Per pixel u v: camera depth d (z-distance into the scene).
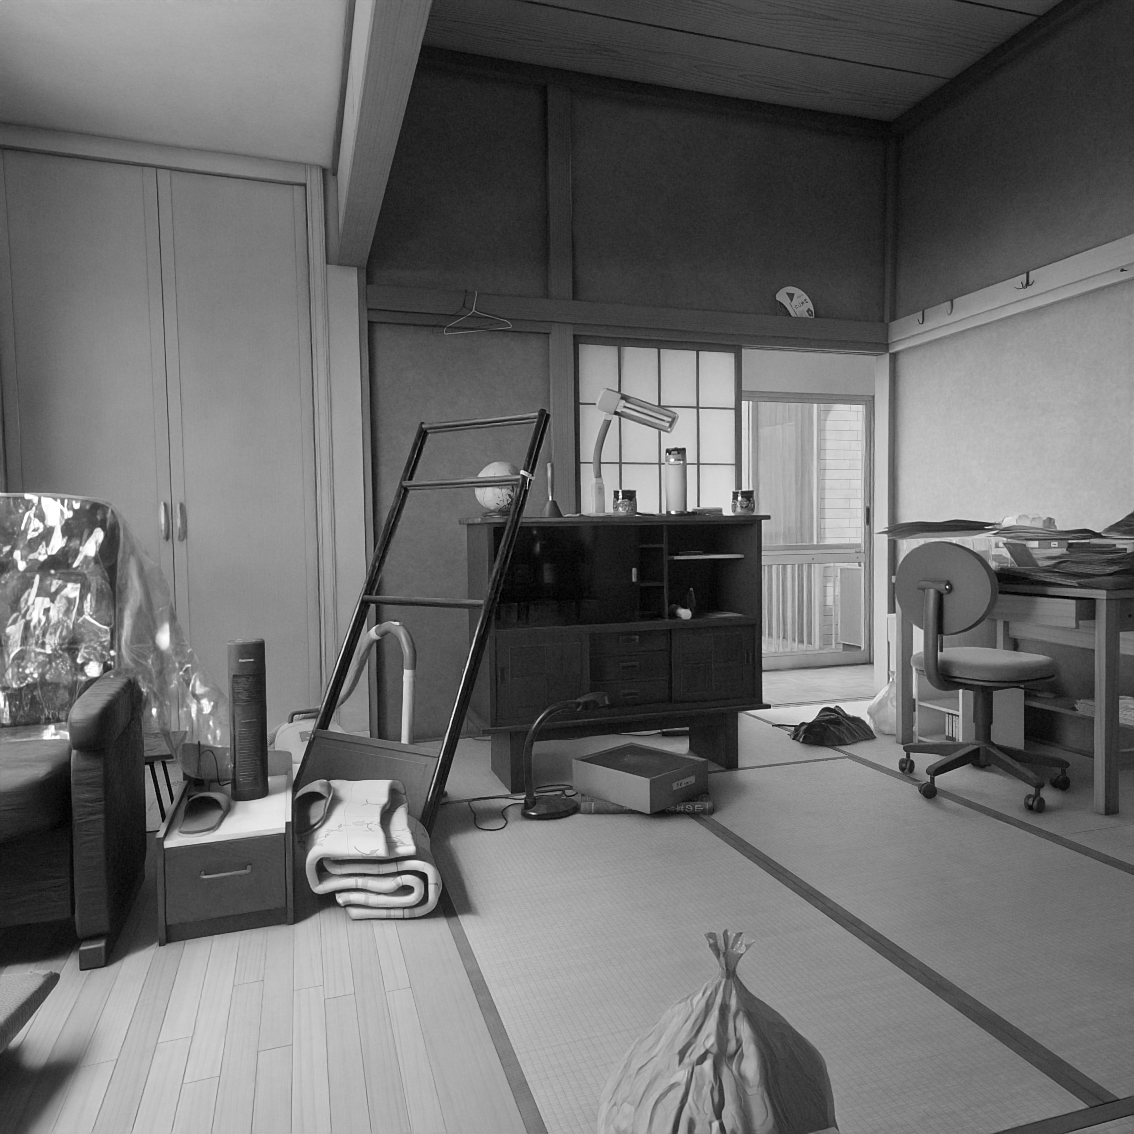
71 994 1.684
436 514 3.658
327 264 3.438
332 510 3.473
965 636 3.648
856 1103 1.330
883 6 3.319
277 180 3.372
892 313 4.314
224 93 2.864
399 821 2.171
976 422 3.830
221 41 2.571
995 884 2.122
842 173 4.232
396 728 3.639
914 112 4.083
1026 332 3.567
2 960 1.828
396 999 1.632
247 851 1.912
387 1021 1.561
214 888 1.893
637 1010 1.583
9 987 1.443
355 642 2.927
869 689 4.648
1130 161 3.133
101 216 3.200
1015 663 2.715
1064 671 3.435
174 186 3.272
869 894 2.066
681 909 1.994
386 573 3.600
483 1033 1.518
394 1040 1.503
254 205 3.363
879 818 2.599
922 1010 1.579
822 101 4.022
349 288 3.468
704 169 3.996
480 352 3.692
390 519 3.066
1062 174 3.397
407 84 2.083
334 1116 1.316
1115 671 2.609
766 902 2.027
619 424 3.900
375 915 1.959
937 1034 1.507
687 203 3.975
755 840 2.424
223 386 3.350
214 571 3.365
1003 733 3.296
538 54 3.587
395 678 3.629
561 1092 1.360
